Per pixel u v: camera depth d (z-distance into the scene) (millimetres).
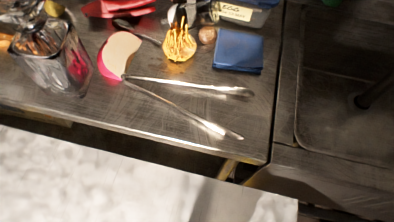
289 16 736
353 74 953
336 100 923
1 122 1155
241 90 588
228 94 614
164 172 599
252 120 587
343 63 917
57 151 609
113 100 593
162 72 633
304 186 652
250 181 732
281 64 660
